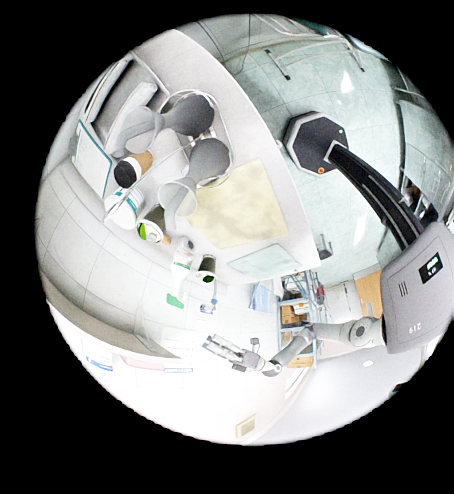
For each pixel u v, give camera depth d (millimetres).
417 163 504
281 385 856
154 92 110
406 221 273
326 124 627
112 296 273
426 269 101
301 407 521
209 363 484
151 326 364
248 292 1144
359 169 519
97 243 280
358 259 2681
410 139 435
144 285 430
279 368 276
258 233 457
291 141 757
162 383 201
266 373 263
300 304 1511
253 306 1003
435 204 398
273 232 452
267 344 1051
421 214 785
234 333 777
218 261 622
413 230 234
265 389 649
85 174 195
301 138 732
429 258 99
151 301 426
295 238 486
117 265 345
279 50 308
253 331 967
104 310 212
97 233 287
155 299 449
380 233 1911
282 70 467
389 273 213
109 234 343
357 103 554
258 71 499
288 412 457
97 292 217
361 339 210
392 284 193
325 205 1487
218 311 756
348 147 721
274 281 1283
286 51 308
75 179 163
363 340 202
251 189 329
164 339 379
